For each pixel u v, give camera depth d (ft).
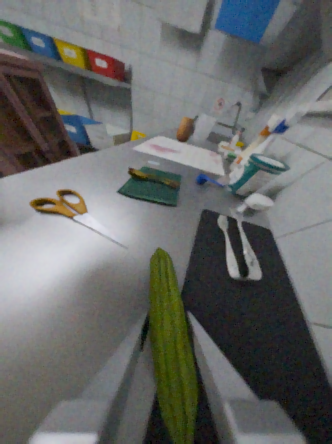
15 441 0.251
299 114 0.947
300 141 1.242
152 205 0.859
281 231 0.931
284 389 0.383
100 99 5.256
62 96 5.509
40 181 0.770
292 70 2.599
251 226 0.941
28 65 2.063
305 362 0.442
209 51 3.610
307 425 0.345
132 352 0.237
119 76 4.164
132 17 3.455
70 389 0.305
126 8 3.364
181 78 4.187
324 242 0.659
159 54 3.878
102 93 5.064
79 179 0.871
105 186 0.884
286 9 2.882
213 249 0.701
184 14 3.034
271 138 1.154
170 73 4.154
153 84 4.476
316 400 0.383
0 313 0.363
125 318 0.420
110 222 0.678
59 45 3.712
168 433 0.290
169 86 4.418
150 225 0.730
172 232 0.732
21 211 0.602
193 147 2.225
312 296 0.598
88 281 0.468
